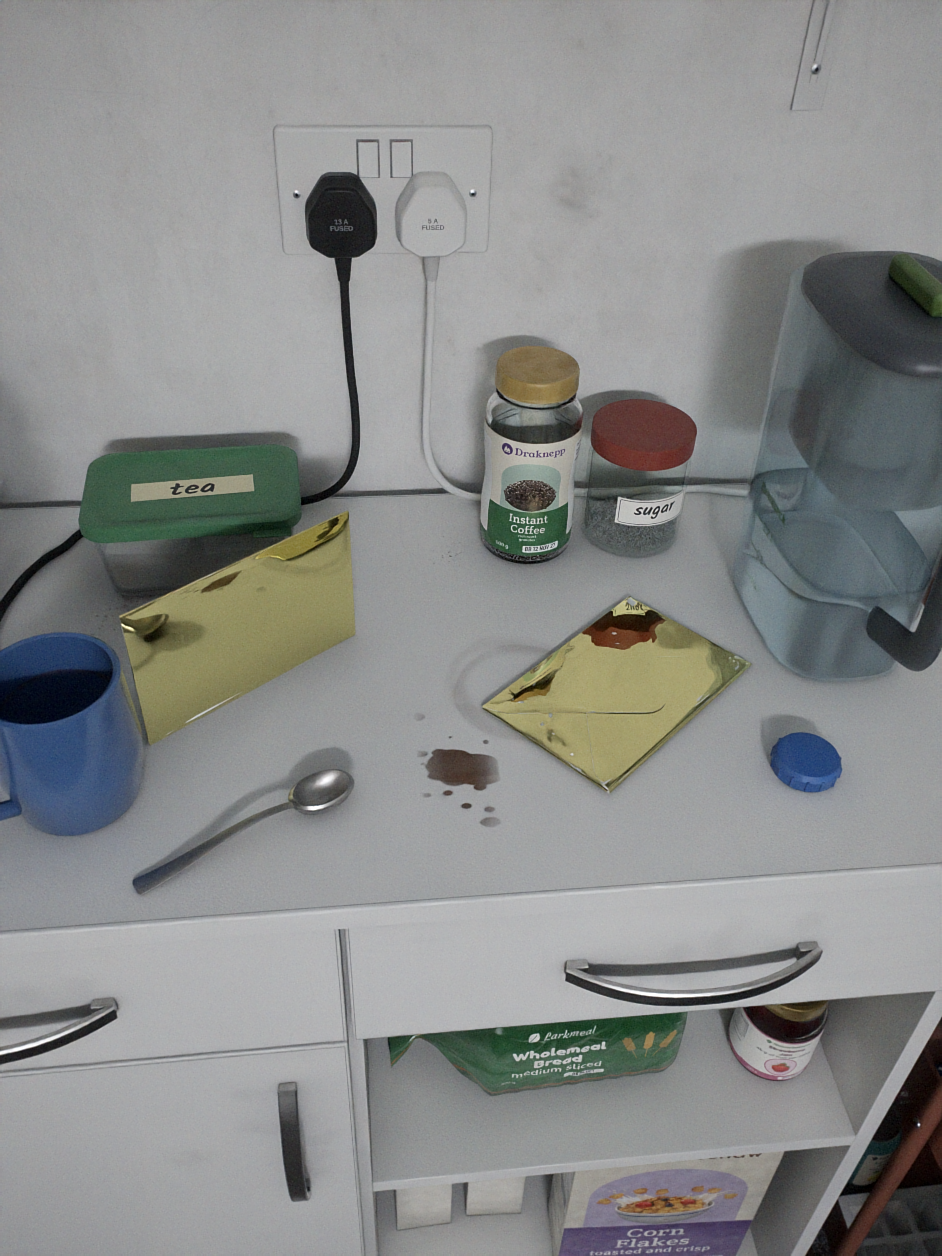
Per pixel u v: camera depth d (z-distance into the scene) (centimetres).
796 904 66.7
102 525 74.5
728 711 72.8
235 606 67.8
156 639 64.7
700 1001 66.9
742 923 67.4
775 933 68.6
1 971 62.3
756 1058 95.2
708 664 75.6
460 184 76.2
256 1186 83.4
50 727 56.9
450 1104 94.3
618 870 62.8
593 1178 103.2
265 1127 77.6
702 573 84.1
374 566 83.4
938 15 73.4
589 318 84.7
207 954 63.5
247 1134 78.0
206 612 66.4
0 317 79.7
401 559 84.2
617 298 83.9
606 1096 95.3
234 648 69.6
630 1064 93.9
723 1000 67.1
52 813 60.8
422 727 70.8
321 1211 87.5
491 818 65.3
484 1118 93.5
